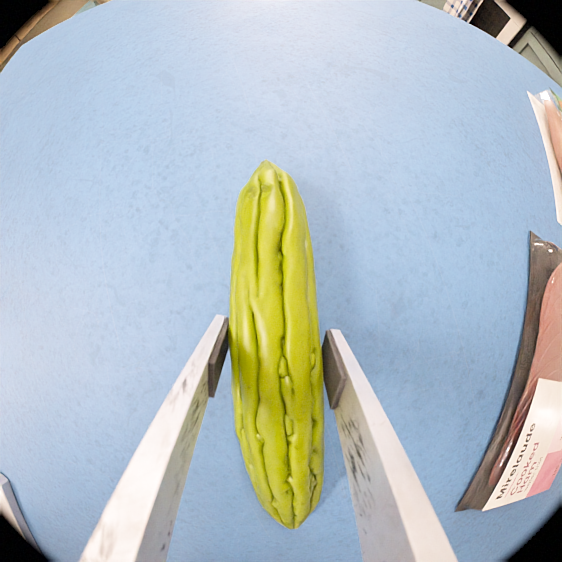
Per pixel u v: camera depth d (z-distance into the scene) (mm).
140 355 119
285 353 85
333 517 109
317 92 137
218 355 82
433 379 119
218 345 85
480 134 138
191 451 57
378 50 145
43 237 126
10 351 116
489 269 126
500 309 124
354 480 53
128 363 119
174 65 141
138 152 132
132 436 114
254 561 104
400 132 135
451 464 113
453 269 126
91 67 144
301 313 89
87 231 126
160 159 131
